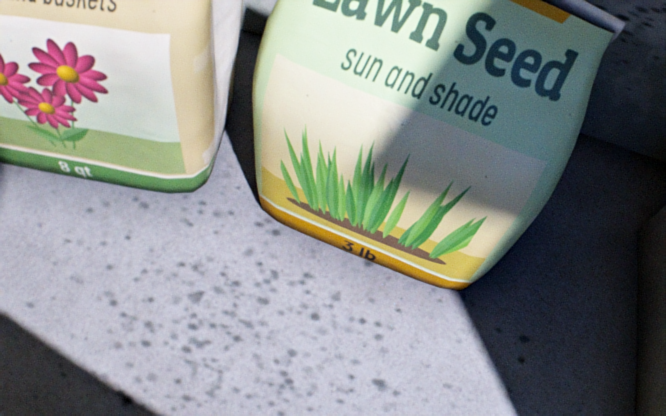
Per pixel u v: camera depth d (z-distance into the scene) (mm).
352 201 448
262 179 469
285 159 426
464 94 380
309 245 524
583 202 648
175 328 451
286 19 360
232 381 449
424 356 514
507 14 360
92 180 474
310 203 470
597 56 371
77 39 326
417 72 374
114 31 329
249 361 461
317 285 510
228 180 524
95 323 427
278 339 477
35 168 455
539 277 588
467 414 503
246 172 534
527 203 414
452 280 522
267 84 378
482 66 375
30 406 379
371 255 523
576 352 564
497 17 361
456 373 516
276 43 366
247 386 451
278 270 504
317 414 461
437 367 513
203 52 370
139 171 458
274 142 413
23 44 321
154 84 367
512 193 408
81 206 463
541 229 614
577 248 618
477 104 383
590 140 694
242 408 442
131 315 441
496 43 369
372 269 534
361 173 412
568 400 539
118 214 473
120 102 381
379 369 495
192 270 477
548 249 606
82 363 410
